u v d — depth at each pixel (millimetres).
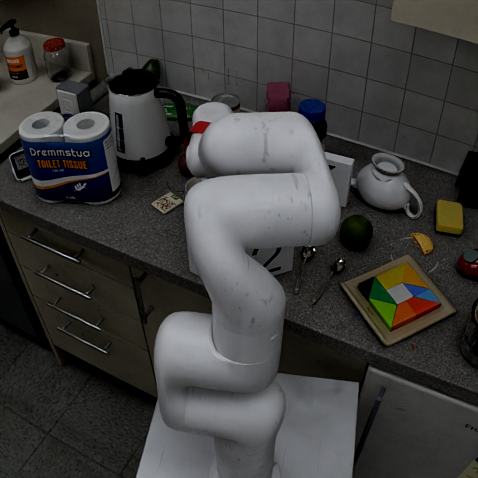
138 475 1001
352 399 1105
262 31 1455
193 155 959
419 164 1488
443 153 1439
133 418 1972
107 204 1391
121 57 1742
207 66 1616
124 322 1602
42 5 1754
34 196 1416
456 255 1266
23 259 1661
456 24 920
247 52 1521
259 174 657
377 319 1139
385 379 1135
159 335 720
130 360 1759
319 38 1392
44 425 1945
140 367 1757
